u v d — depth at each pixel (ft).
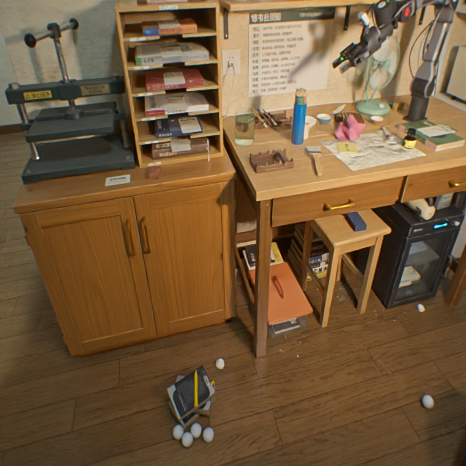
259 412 4.527
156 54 3.824
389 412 4.502
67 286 4.375
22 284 6.358
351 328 5.508
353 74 5.563
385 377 4.870
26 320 5.727
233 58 4.939
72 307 4.549
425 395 4.541
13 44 4.224
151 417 4.498
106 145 4.568
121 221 4.136
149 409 4.578
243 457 4.127
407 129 4.664
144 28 3.624
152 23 3.846
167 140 4.218
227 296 5.157
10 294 6.174
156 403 4.637
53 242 4.038
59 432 4.374
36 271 6.614
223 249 4.713
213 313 5.252
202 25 4.153
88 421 4.472
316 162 4.025
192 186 4.153
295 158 4.196
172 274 4.717
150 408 4.587
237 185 5.992
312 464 4.060
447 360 5.057
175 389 4.376
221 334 5.458
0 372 5.018
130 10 3.482
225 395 4.706
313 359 5.101
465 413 4.478
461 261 5.461
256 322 4.770
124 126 4.383
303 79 5.370
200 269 4.802
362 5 5.080
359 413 4.498
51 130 3.897
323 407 4.563
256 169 3.896
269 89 5.307
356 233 4.781
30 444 4.272
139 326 5.016
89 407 4.610
